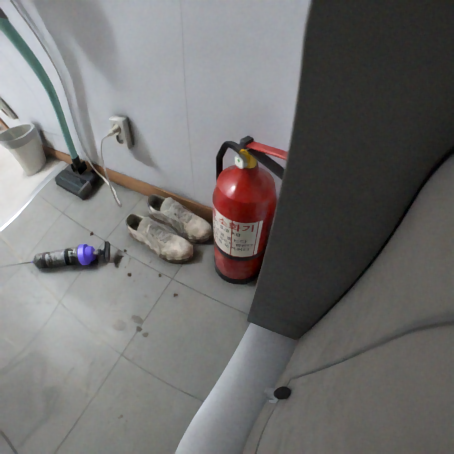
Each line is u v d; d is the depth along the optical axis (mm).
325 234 330
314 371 331
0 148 1384
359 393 169
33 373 564
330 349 326
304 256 384
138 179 982
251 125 587
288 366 567
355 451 153
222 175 566
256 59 449
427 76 145
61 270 796
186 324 706
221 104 580
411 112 162
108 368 595
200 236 855
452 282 126
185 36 461
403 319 159
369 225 279
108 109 762
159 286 781
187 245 817
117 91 682
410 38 137
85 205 993
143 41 506
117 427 493
